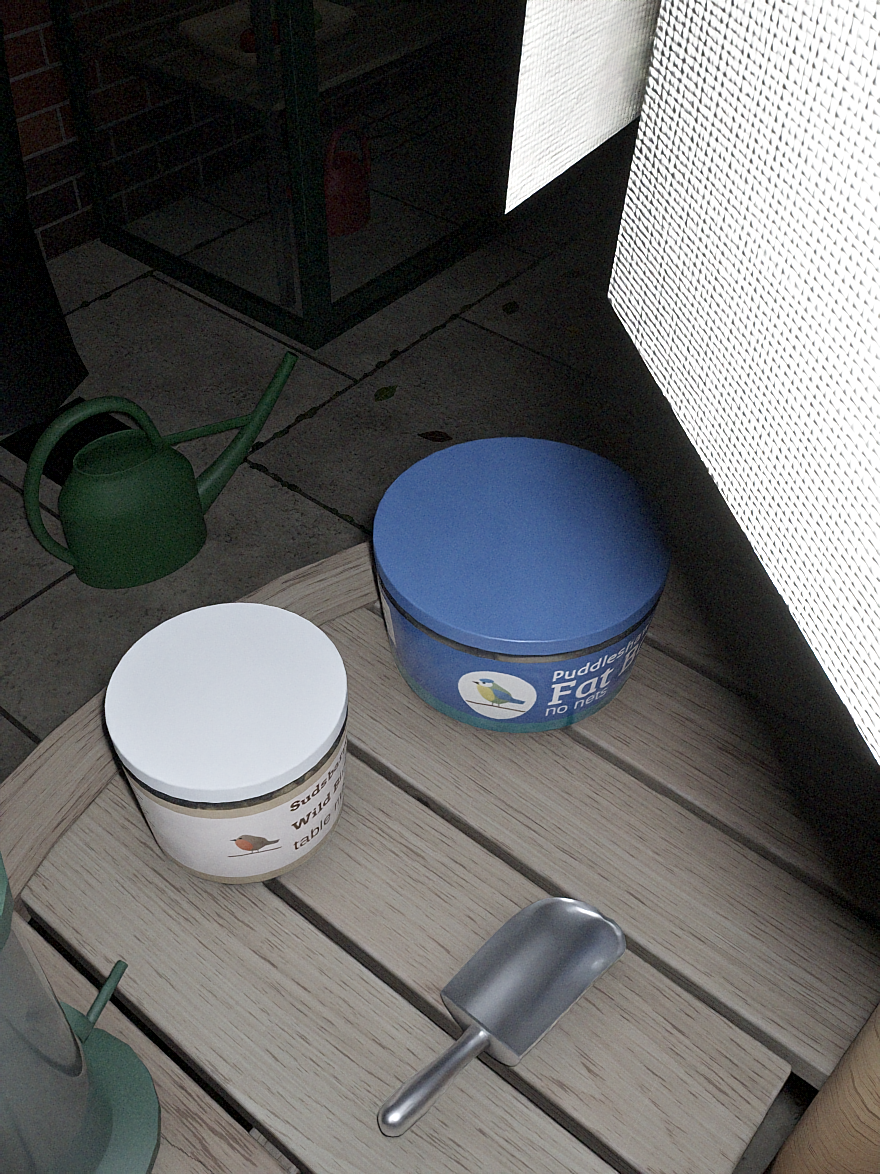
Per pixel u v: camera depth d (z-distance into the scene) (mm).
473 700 628
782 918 577
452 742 651
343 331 2225
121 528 1639
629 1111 508
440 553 622
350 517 1844
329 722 532
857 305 111
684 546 772
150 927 566
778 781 636
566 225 2558
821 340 118
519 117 198
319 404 2064
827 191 113
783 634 716
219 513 1849
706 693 680
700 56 132
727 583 747
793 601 131
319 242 2054
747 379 133
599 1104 510
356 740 651
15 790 619
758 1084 518
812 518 124
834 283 114
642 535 636
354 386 2106
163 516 1668
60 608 1692
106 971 550
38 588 1721
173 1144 494
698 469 1956
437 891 583
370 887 584
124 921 568
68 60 2169
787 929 573
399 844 603
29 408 1984
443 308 2302
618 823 615
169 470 1658
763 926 574
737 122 127
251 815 525
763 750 651
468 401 2080
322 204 2013
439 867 593
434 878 589
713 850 604
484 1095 512
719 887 589
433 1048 526
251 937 563
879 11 101
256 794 514
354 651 698
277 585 734
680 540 772
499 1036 527
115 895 578
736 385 136
